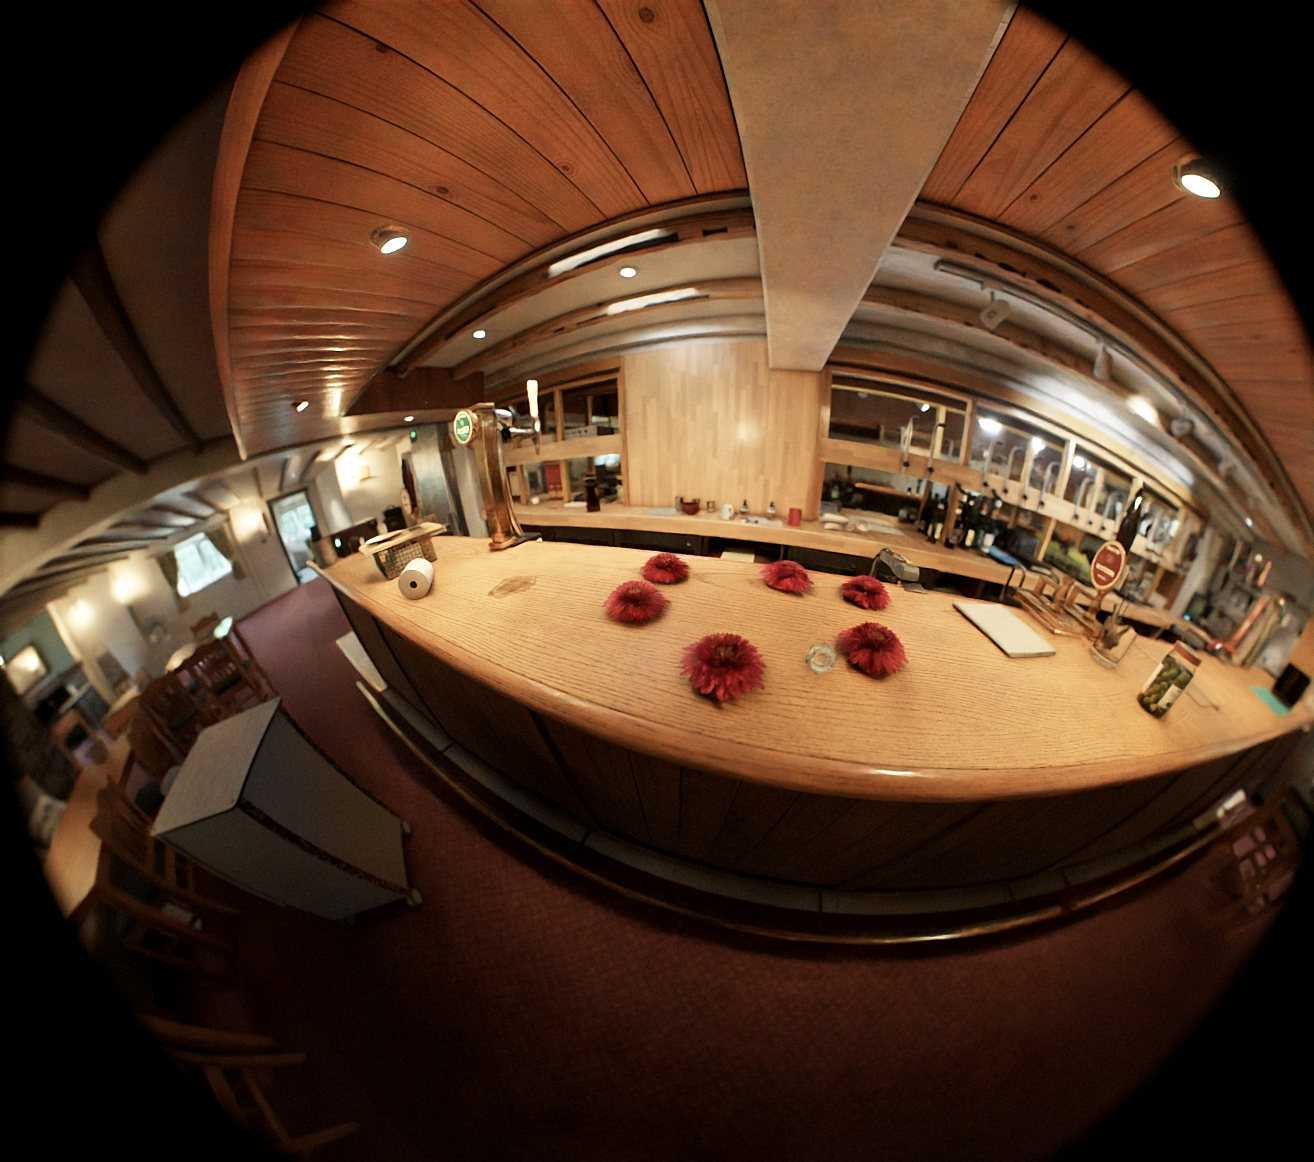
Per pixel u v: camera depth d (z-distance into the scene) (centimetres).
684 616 43.6
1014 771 14.6
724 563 62.3
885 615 42.2
